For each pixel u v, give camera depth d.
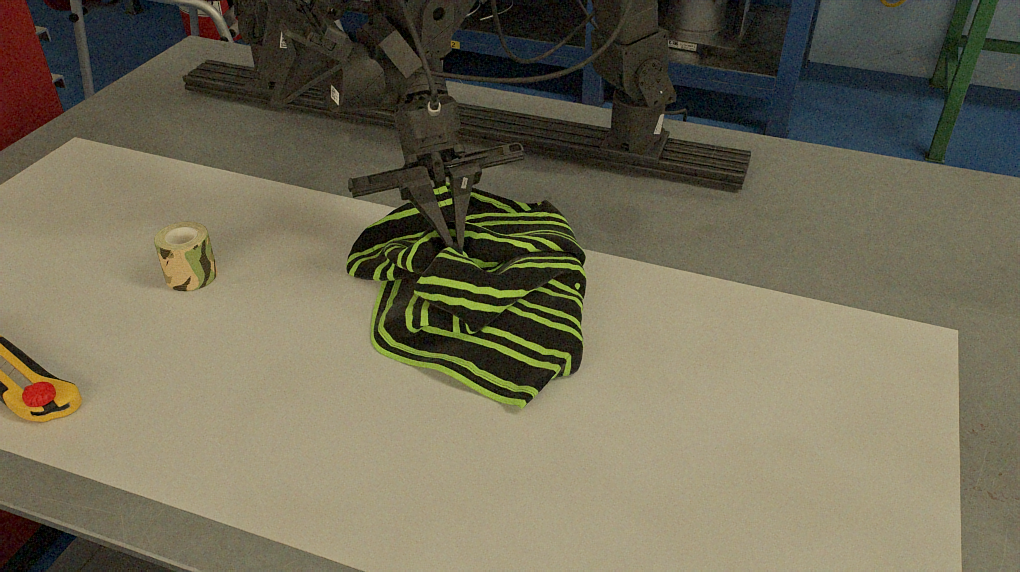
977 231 1.004
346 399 0.800
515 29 2.939
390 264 0.918
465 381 0.805
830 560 0.673
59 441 0.762
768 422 0.779
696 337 0.865
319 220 1.018
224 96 1.241
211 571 0.666
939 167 1.109
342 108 0.850
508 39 2.908
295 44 0.790
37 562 1.609
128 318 0.885
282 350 0.849
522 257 0.879
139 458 0.748
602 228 1.008
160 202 1.045
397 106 0.881
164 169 1.102
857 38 3.116
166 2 2.139
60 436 0.767
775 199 1.054
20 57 1.318
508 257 0.884
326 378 0.820
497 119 1.155
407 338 0.855
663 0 3.052
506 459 0.746
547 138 1.121
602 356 0.844
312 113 1.217
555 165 1.114
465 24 2.970
